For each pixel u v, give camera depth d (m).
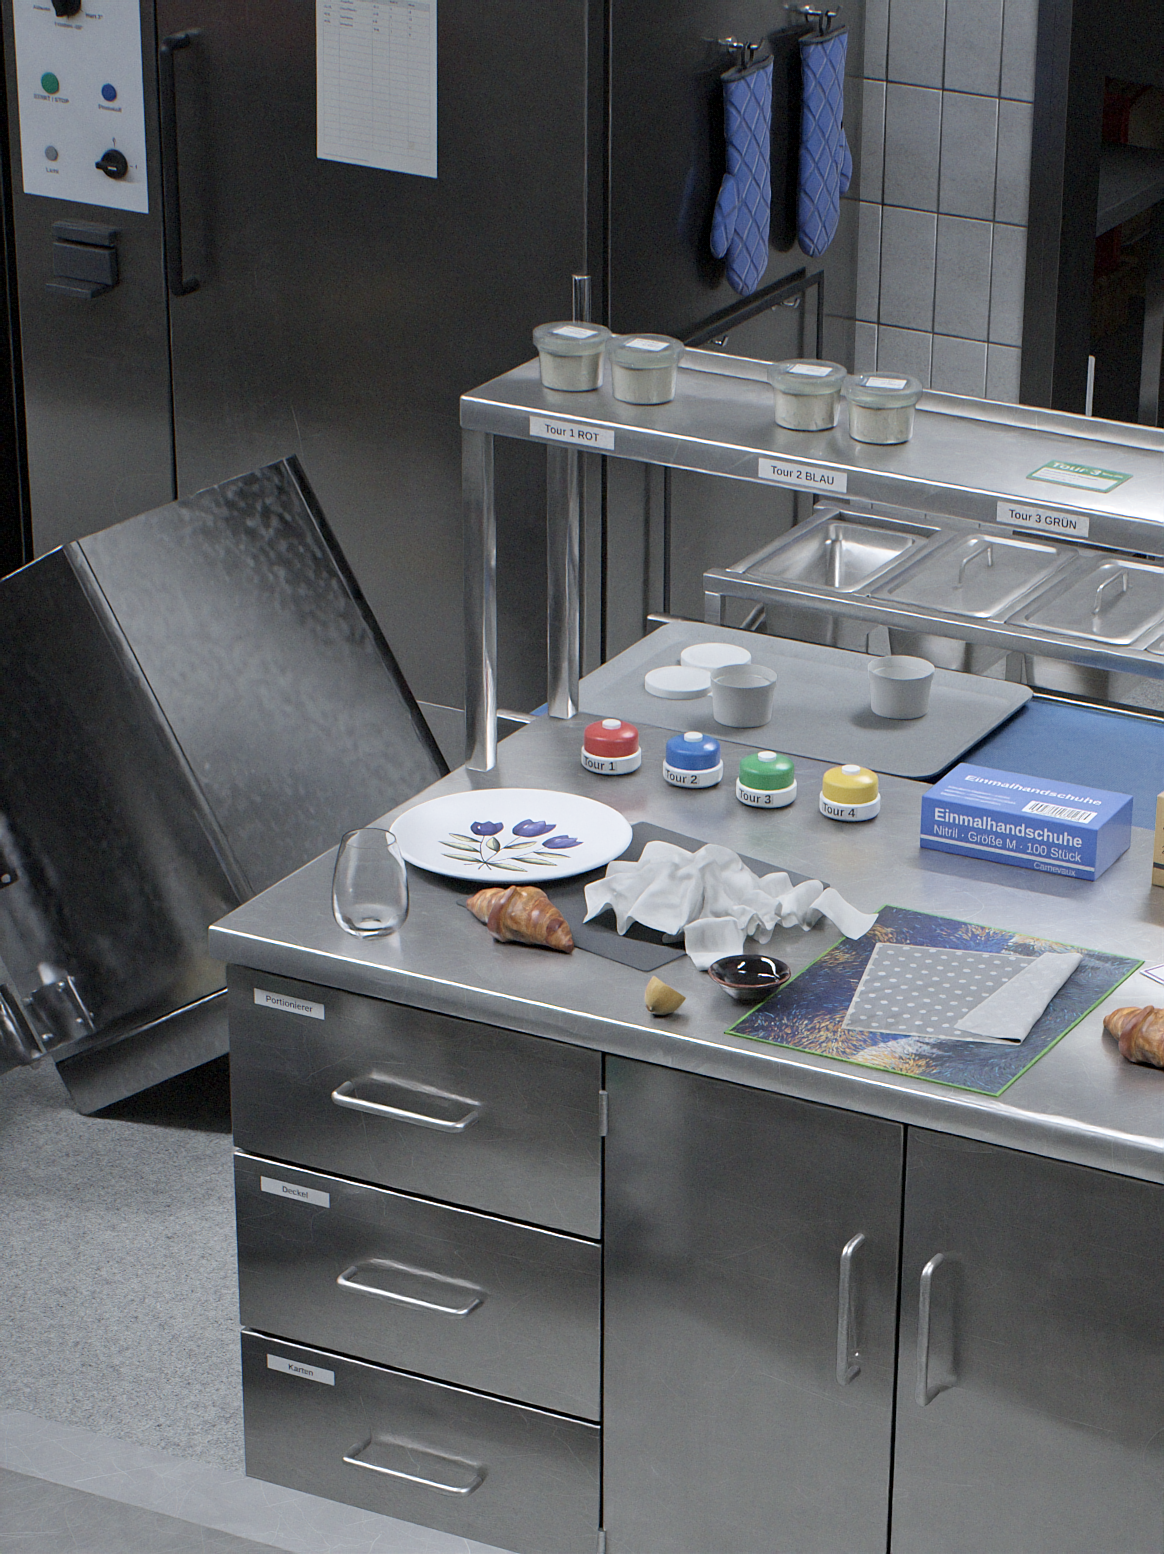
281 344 7.148
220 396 7.239
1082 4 7.439
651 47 6.875
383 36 6.834
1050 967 4.989
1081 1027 4.868
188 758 6.279
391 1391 5.203
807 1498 5.012
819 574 6.204
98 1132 6.586
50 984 6.544
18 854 6.477
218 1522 3.901
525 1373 5.107
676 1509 5.098
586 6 6.673
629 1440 5.084
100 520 7.444
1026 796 5.271
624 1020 4.839
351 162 6.948
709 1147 4.863
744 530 7.573
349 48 6.867
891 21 7.555
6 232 7.526
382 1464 5.257
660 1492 5.098
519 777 5.438
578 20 6.685
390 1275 5.130
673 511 7.314
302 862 6.398
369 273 7.024
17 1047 6.559
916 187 7.665
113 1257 6.248
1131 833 5.356
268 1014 5.042
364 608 6.617
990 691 5.850
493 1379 5.131
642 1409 5.057
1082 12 7.447
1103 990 4.949
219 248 7.121
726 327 7.288
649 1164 4.907
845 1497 4.989
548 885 5.146
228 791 6.321
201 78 7.002
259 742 6.390
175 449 7.322
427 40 6.805
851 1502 4.988
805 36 7.302
